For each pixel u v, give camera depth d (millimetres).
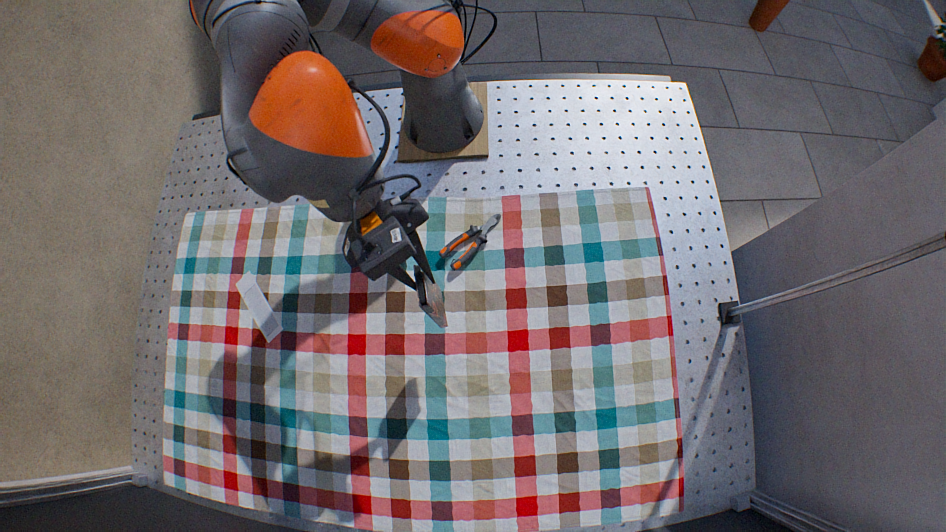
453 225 1020
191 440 792
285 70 334
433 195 1050
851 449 586
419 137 1044
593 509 778
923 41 2793
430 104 923
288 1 403
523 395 877
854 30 2678
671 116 1149
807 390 771
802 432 764
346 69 2328
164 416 807
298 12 417
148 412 806
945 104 2233
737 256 1143
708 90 2292
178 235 1003
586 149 1102
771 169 2100
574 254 996
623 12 2524
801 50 2496
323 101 351
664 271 980
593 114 1144
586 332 928
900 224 520
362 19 622
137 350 869
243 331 910
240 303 937
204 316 919
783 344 890
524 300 955
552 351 913
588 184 1064
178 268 965
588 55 2362
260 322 920
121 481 659
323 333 918
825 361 719
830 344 708
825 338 728
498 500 788
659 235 1014
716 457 813
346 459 811
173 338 890
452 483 801
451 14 729
